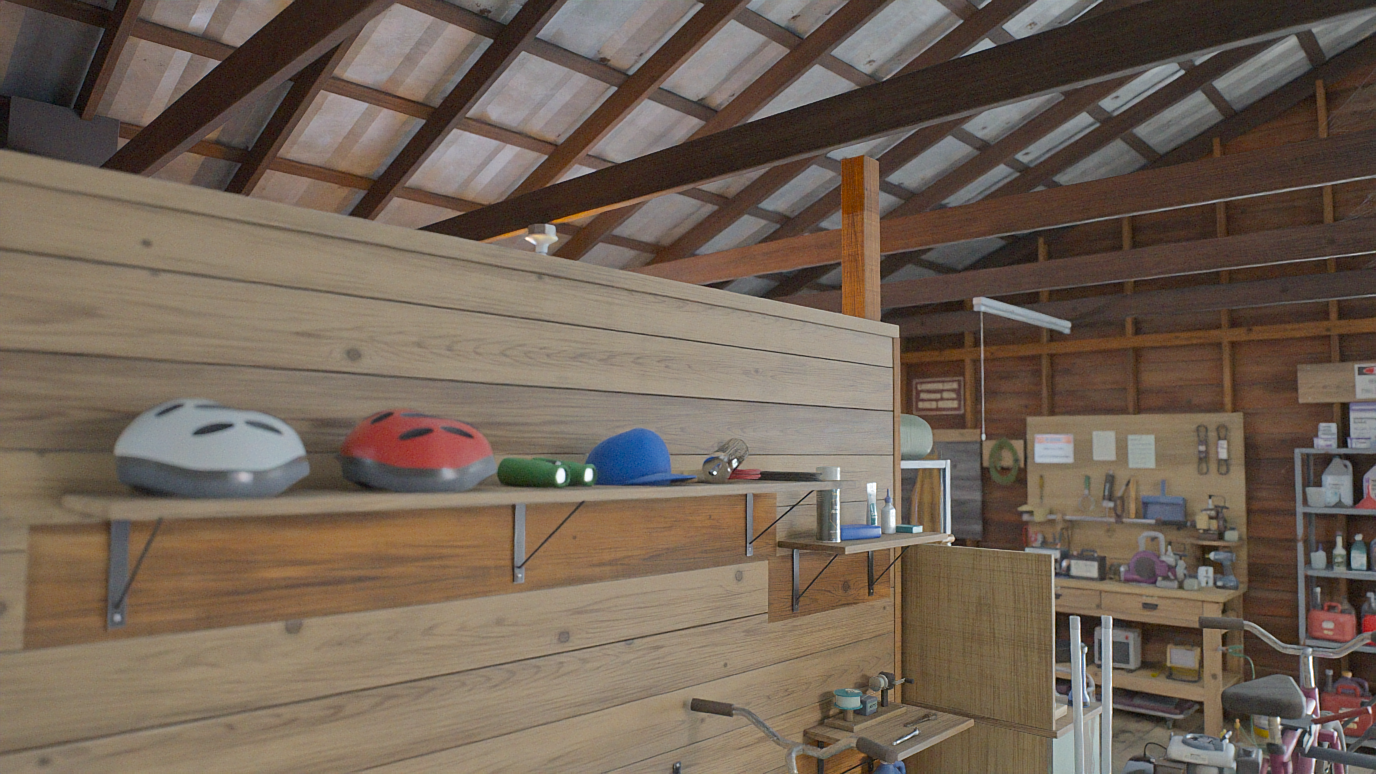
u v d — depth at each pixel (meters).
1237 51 4.937
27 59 3.006
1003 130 5.258
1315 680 5.300
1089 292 6.490
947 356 7.148
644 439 1.844
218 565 1.413
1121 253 4.196
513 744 1.799
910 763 2.829
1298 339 5.556
